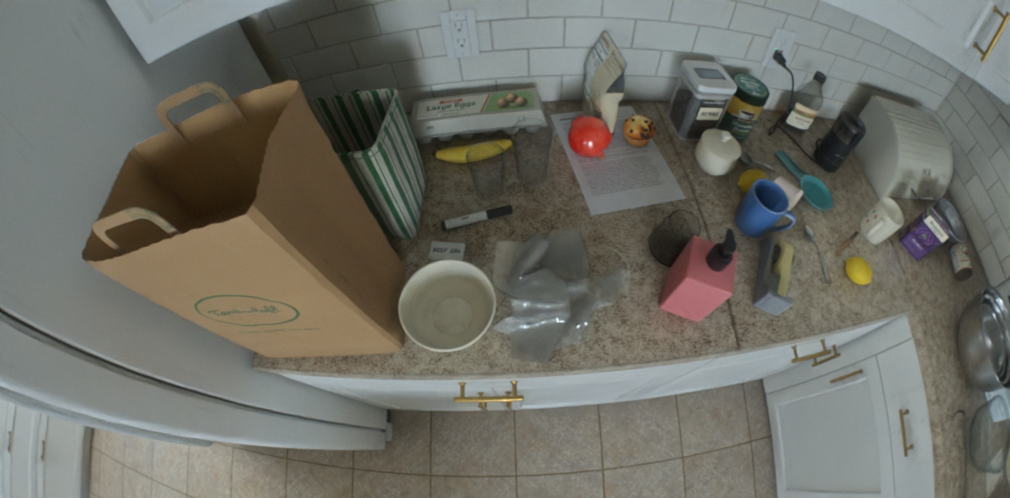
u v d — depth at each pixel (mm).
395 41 684
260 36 624
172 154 354
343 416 960
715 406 1276
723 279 460
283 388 701
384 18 632
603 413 1325
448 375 563
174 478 1225
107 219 204
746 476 1112
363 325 461
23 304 175
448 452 1302
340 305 395
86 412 242
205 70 475
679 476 1164
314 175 352
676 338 555
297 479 1258
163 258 253
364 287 462
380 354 586
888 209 550
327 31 640
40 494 687
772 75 703
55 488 821
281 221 277
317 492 1232
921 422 421
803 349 689
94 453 1238
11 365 146
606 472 1213
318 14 601
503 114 739
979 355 315
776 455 1025
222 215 483
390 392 874
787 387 1052
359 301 432
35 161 188
